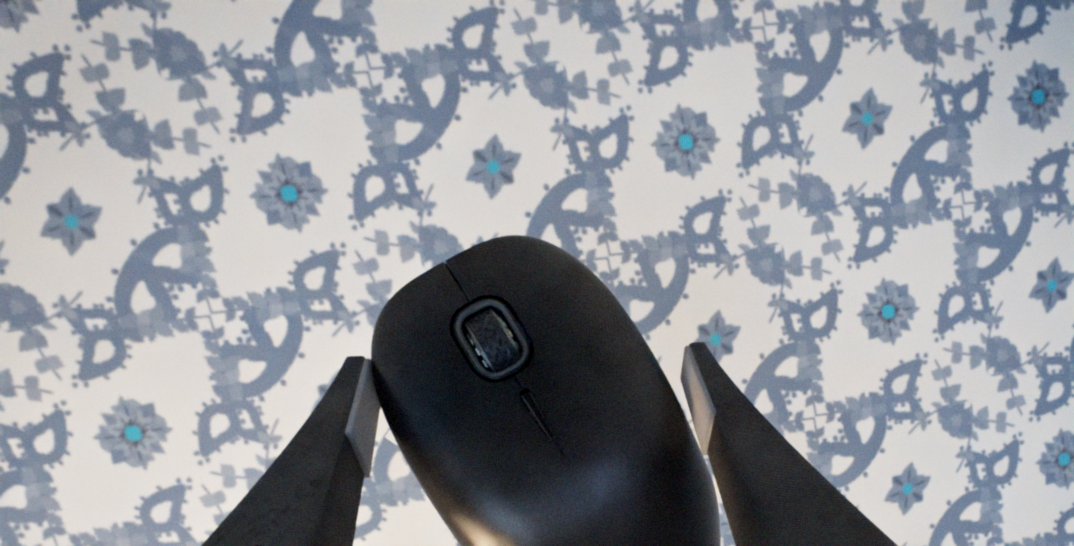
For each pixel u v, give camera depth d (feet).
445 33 1.049
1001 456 1.269
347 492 0.344
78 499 1.075
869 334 1.203
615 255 1.128
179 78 1.012
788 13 1.110
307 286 1.074
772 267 1.165
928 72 1.153
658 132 1.110
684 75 1.103
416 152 1.068
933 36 1.145
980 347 1.233
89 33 0.989
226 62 1.017
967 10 1.146
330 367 1.095
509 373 0.395
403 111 1.057
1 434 1.048
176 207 1.035
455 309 0.398
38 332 1.035
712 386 0.395
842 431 1.222
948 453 1.254
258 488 0.313
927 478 1.256
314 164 1.051
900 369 1.220
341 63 1.037
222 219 1.046
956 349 1.228
